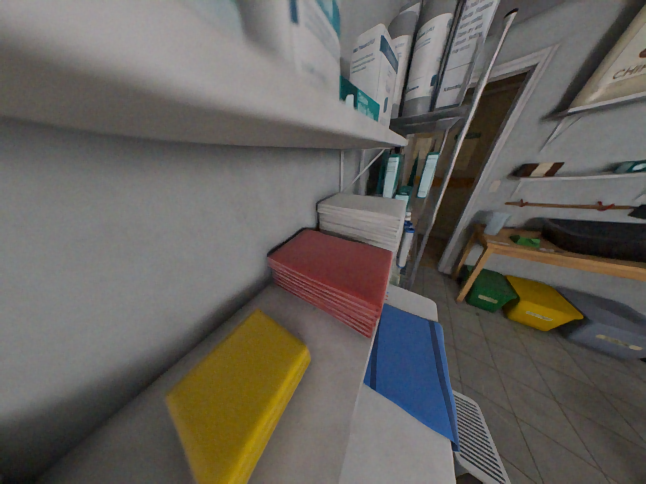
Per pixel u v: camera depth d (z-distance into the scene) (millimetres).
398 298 874
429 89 635
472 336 1631
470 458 869
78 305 191
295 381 232
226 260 321
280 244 454
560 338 1640
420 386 546
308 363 264
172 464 195
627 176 1305
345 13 489
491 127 2468
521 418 1171
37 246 168
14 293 166
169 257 243
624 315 1522
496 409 1198
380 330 715
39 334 180
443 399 515
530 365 1436
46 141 161
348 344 297
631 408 1275
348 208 493
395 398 520
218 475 146
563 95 1416
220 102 59
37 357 183
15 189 156
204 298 301
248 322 270
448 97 616
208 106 61
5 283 163
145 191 209
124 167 193
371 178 1187
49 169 164
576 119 1430
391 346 656
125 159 193
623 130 1374
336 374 258
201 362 221
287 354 226
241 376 205
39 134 159
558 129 1474
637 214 1452
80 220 179
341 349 290
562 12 1318
